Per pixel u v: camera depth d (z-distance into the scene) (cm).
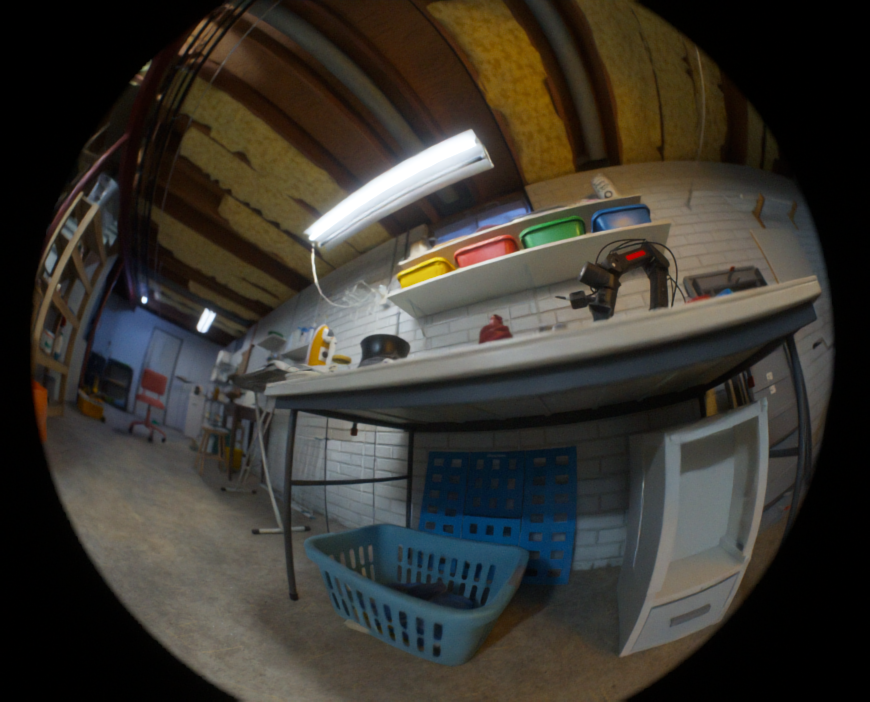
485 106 109.6
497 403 63.8
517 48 54.2
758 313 11.6
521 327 114.5
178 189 109.1
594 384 26.9
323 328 121.2
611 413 75.5
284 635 22.2
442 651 23.7
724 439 27.1
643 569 23.5
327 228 141.7
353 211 130.6
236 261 217.6
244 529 78.0
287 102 92.4
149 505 43.6
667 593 13.4
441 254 139.2
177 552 30.5
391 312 166.8
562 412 86.4
